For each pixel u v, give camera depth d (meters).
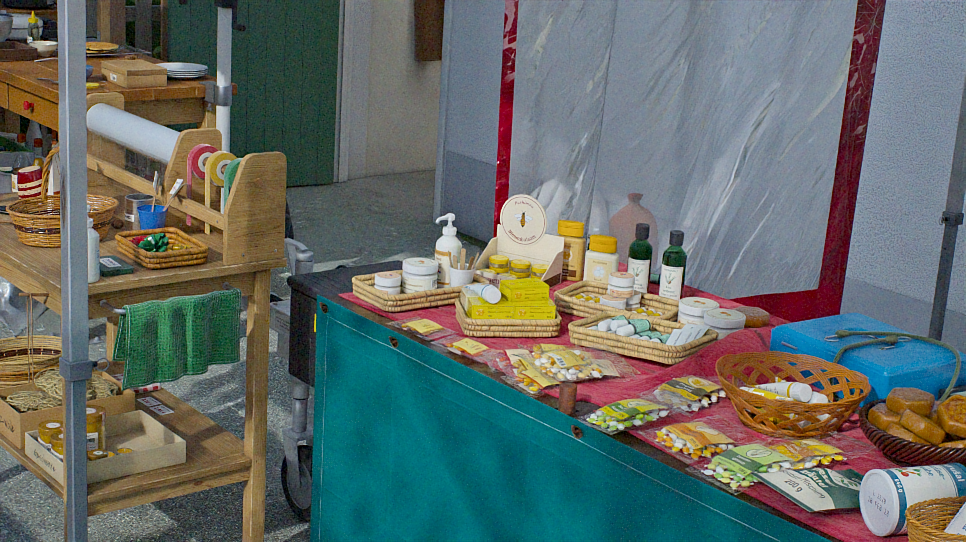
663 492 2.499
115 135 3.908
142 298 3.385
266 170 3.462
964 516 2.182
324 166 7.842
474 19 6.840
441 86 7.071
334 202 7.525
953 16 4.918
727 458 2.462
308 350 3.698
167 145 3.697
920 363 2.804
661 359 2.907
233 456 3.675
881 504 2.266
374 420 3.146
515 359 2.894
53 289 3.253
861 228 5.308
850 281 5.361
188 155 3.622
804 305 4.454
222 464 3.625
